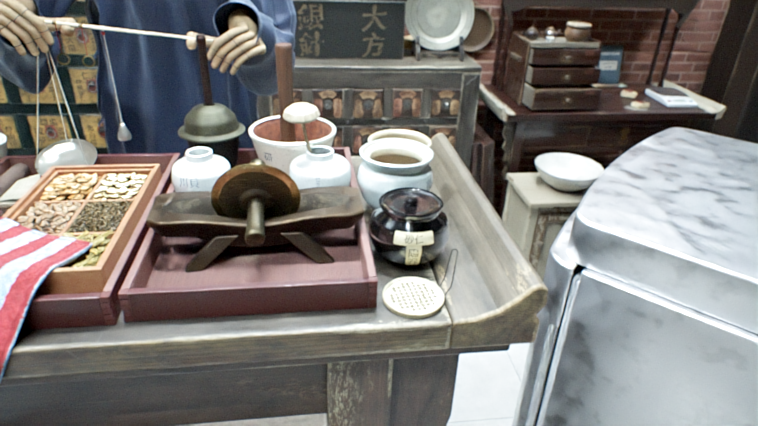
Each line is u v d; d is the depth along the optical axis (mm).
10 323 624
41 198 827
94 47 1731
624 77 2569
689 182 1156
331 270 775
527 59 2100
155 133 1324
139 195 827
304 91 1892
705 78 2624
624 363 1018
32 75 1060
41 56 1016
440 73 1927
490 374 1969
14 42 872
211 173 847
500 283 730
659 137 1400
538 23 2391
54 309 644
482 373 1972
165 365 663
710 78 2627
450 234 872
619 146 2249
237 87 1351
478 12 2328
